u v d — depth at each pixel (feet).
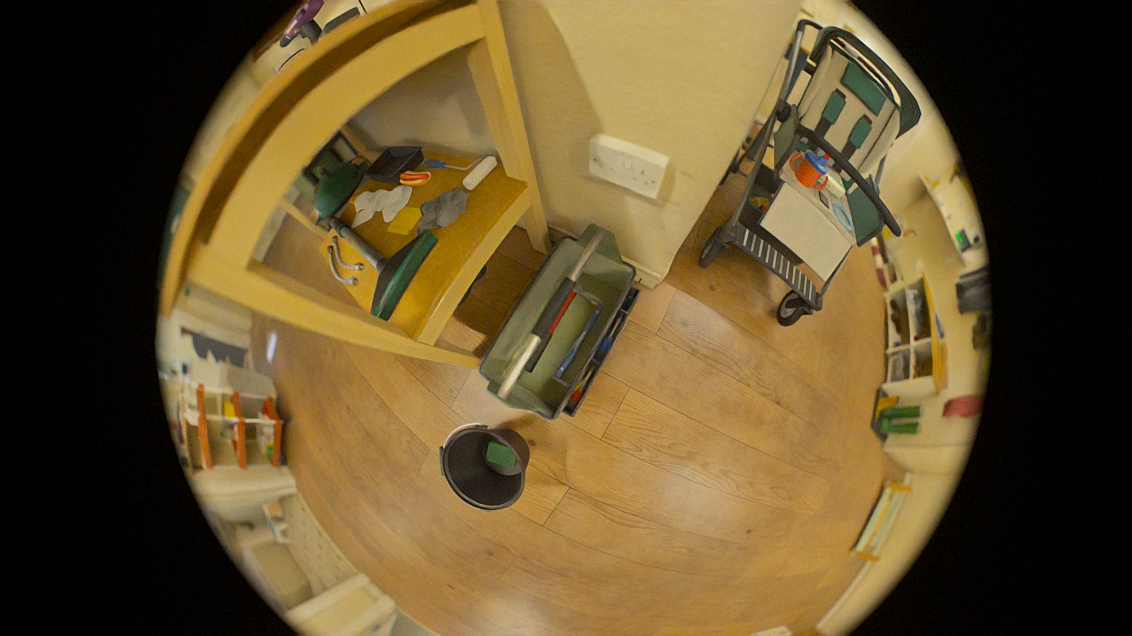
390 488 2.049
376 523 1.848
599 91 0.916
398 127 1.822
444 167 1.769
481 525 1.956
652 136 1.051
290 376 2.508
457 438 1.716
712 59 0.477
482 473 1.988
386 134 2.032
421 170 1.841
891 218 0.513
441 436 2.268
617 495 2.039
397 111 1.529
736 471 1.989
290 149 0.241
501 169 1.722
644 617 1.374
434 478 2.121
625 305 2.316
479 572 1.723
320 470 2.019
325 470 2.032
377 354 2.560
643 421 2.248
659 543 1.812
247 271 0.256
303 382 2.471
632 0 0.345
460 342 2.556
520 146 1.351
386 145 2.325
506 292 2.690
